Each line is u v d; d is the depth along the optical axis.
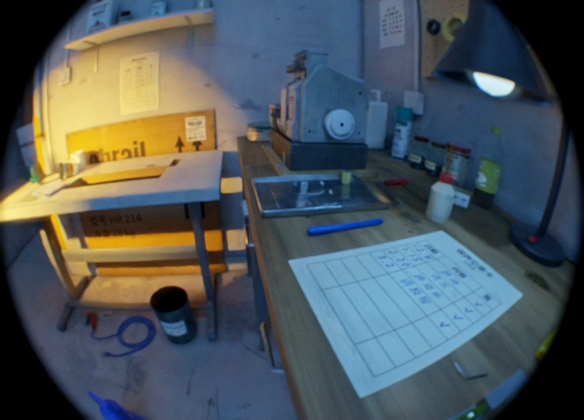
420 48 0.780
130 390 0.749
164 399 0.758
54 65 0.803
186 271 1.517
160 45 0.984
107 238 1.308
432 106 0.805
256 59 1.138
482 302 0.255
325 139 0.664
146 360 0.920
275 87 1.222
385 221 0.464
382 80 1.093
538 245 0.328
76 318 1.020
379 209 0.506
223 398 0.820
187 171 0.921
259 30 1.071
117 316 1.124
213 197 0.780
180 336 1.021
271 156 0.827
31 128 1.181
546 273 0.282
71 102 0.948
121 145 1.136
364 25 1.125
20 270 1.201
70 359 0.766
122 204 0.715
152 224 1.349
